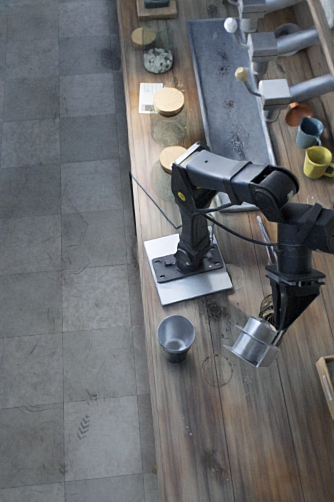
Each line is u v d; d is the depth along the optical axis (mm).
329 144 1660
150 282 1447
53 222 2571
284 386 1322
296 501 1206
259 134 1672
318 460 1245
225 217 1540
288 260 936
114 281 2432
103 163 2728
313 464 1241
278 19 1911
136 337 2314
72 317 2353
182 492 1213
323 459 1246
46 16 3213
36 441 2119
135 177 1603
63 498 2027
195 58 1801
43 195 2640
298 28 1773
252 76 1770
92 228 2556
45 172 2702
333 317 1404
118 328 2332
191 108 1723
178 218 1538
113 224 2567
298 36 1297
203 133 1678
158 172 1610
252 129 1681
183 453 1251
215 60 1814
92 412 2171
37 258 2483
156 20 1906
